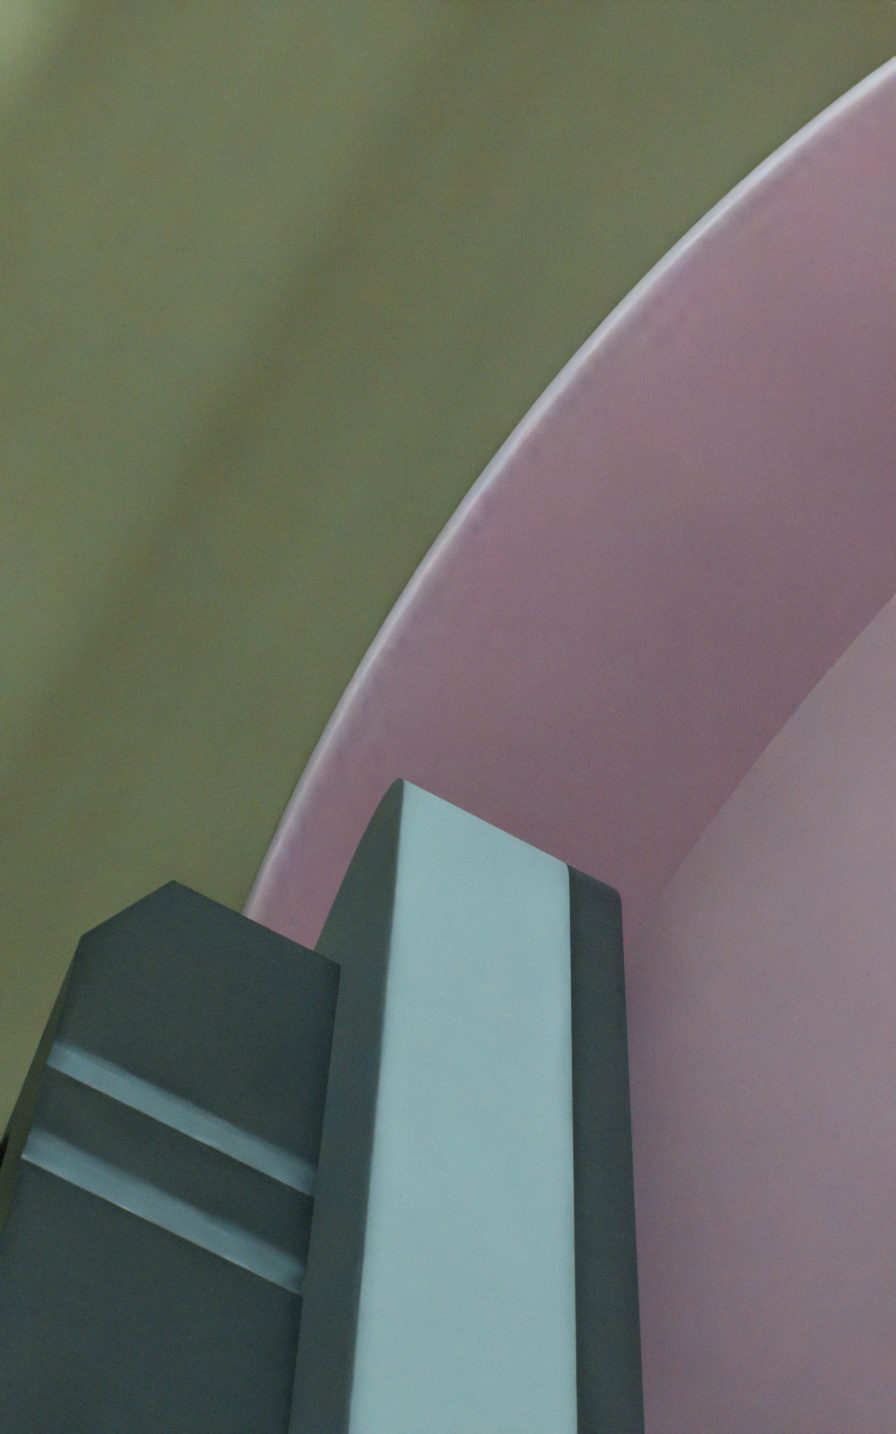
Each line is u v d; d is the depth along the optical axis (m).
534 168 0.119
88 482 0.118
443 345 0.120
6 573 0.118
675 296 0.121
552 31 0.118
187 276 0.117
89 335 0.116
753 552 0.124
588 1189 0.079
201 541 0.120
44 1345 0.072
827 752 0.091
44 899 0.123
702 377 0.122
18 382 0.116
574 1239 0.077
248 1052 0.086
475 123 0.118
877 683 0.091
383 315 0.119
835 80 0.122
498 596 0.123
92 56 0.113
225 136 0.116
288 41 0.115
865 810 0.086
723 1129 0.083
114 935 0.087
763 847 0.090
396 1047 0.080
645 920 0.099
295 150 0.116
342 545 0.122
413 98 0.117
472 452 0.122
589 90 0.119
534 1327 0.073
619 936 0.091
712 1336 0.080
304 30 0.115
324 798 0.123
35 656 0.120
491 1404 0.070
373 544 0.122
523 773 0.125
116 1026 0.084
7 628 0.119
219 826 0.124
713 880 0.092
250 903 0.124
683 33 0.119
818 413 0.123
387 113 0.117
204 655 0.121
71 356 0.116
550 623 0.123
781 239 0.122
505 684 0.123
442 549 0.122
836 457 0.124
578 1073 0.084
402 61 0.117
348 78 0.116
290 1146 0.083
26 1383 0.070
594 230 0.121
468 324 0.120
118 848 0.123
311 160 0.117
